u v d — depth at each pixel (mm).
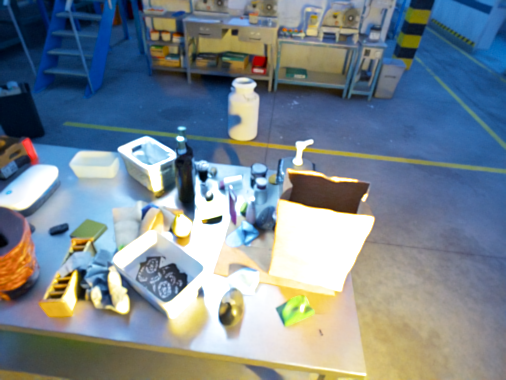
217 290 1008
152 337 879
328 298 1010
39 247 1096
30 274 945
